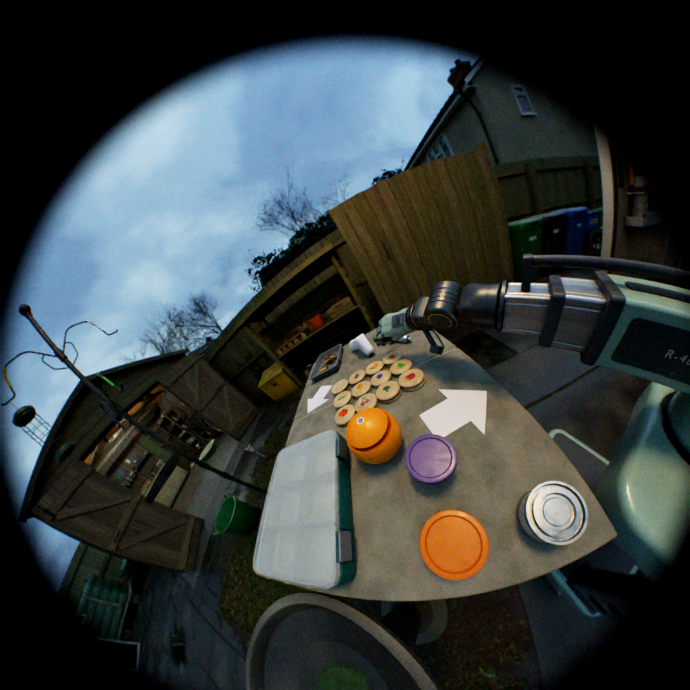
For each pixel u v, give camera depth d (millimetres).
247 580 799
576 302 90
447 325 254
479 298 184
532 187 916
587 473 286
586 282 86
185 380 2160
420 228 1098
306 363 3027
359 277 2218
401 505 211
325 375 666
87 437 726
